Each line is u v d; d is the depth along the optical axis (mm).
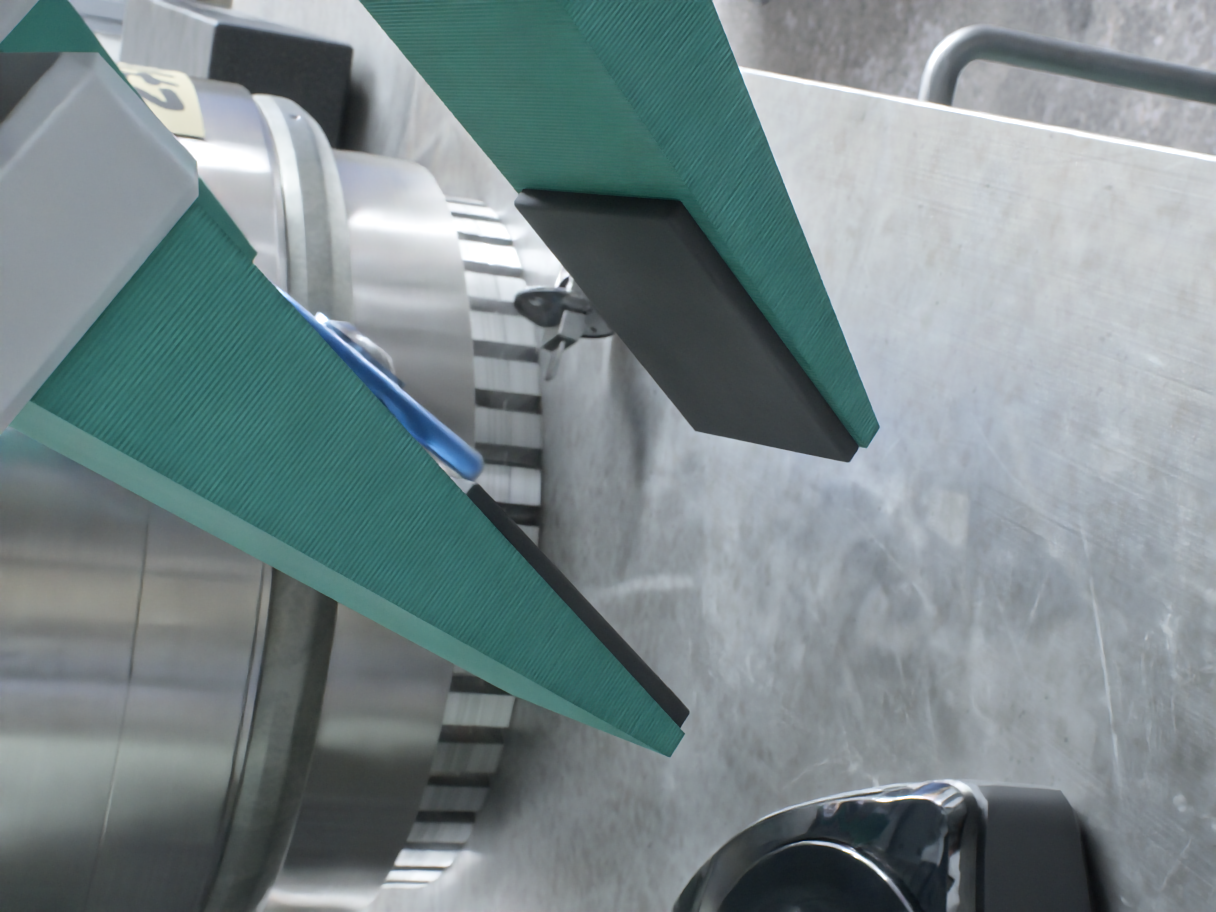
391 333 453
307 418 129
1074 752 255
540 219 165
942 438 294
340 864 473
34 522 399
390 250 469
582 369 446
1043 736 262
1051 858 245
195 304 121
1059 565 262
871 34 2244
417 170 511
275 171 461
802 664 329
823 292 162
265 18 887
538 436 466
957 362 292
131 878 437
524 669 146
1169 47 1713
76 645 405
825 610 324
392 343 452
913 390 304
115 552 406
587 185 159
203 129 459
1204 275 240
